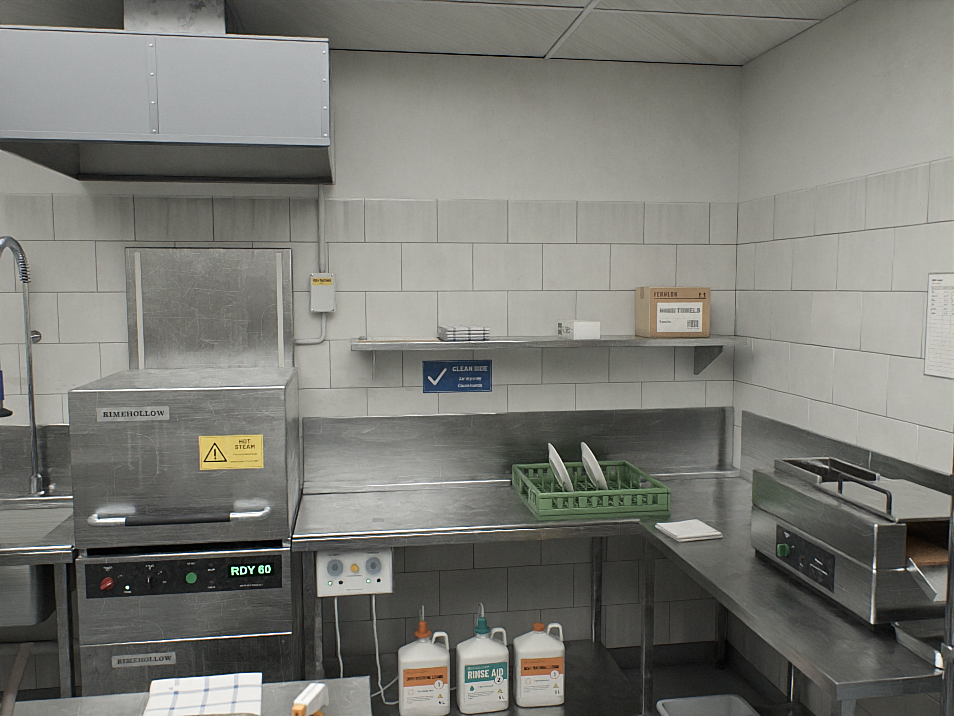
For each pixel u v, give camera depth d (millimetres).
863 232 2770
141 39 2348
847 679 1767
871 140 2719
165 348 3275
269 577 2753
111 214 3267
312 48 2421
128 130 2364
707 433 3711
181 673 2737
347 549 2825
